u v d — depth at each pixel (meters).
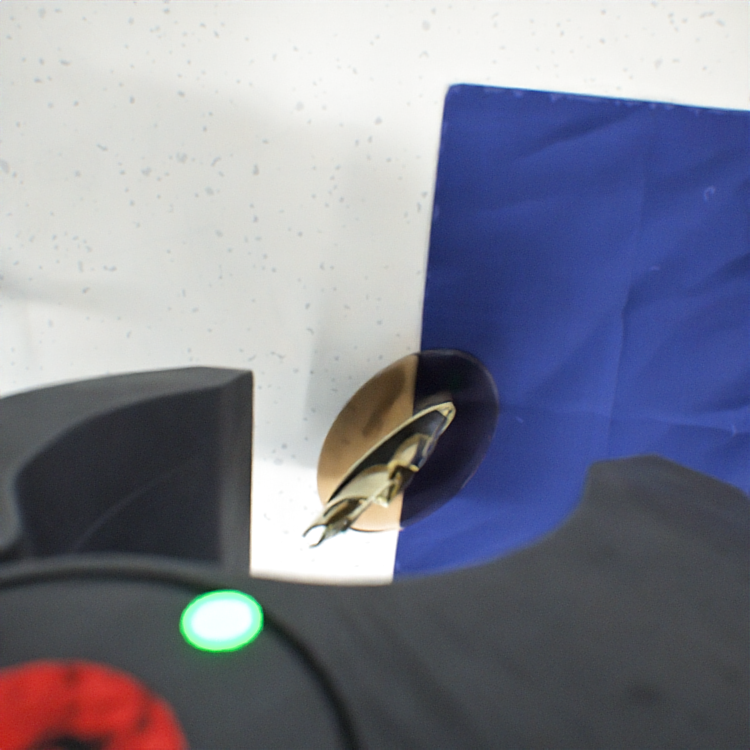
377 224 0.165
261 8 0.161
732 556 0.060
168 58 0.165
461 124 0.160
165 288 0.172
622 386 0.164
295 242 0.168
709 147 0.155
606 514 0.064
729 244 0.158
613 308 0.162
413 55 0.160
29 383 0.179
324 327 0.170
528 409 0.167
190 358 0.174
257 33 0.162
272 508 0.178
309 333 0.171
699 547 0.060
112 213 0.171
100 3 0.164
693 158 0.156
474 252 0.163
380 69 0.161
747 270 0.158
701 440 0.164
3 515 0.053
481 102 0.159
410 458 0.130
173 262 0.171
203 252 0.170
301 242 0.168
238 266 0.170
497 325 0.165
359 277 0.168
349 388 0.172
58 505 0.070
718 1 0.152
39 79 0.168
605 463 0.085
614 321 0.162
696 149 0.156
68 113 0.169
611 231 0.160
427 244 0.165
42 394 0.082
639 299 0.161
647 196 0.158
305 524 0.177
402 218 0.165
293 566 0.179
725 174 0.156
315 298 0.169
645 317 0.162
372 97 0.162
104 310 0.175
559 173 0.159
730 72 0.154
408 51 0.159
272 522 0.178
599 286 0.162
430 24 0.158
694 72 0.154
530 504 0.171
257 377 0.173
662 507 0.071
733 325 0.160
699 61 0.154
